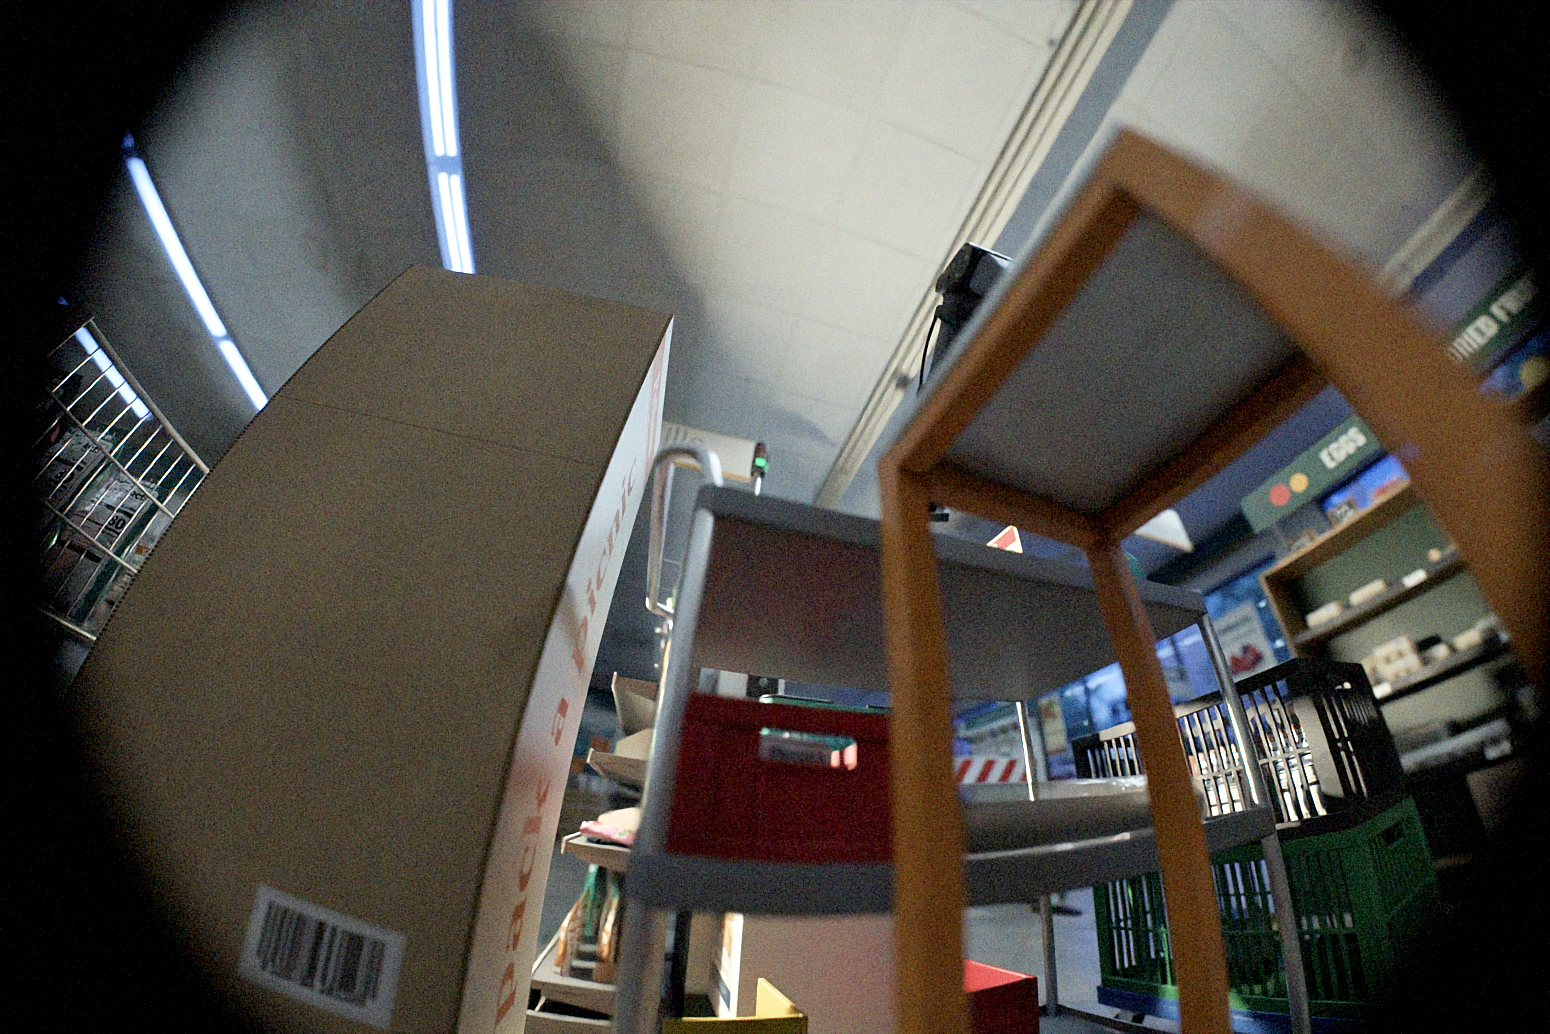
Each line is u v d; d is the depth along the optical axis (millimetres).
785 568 571
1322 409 2896
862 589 606
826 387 3240
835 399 3322
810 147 2015
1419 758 961
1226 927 647
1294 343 306
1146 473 456
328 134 1709
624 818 1354
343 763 344
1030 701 3494
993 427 422
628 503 908
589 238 2399
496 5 1398
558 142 1959
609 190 2183
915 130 1918
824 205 2251
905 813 272
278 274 2341
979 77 1685
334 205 2045
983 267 612
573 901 2093
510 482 587
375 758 360
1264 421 342
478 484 570
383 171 1941
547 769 564
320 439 520
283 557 423
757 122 1924
